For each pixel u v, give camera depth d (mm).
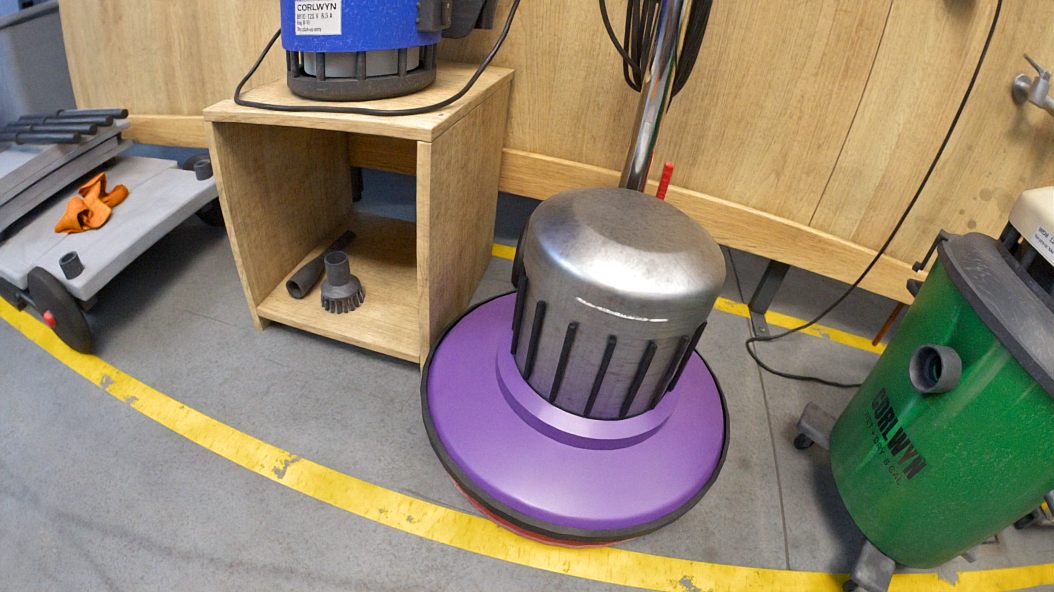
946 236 428
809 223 813
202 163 862
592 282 417
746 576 526
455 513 575
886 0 503
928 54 527
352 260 873
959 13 453
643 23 508
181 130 970
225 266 903
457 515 573
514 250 1066
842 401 806
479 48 758
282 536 506
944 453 367
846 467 536
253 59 839
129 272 845
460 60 780
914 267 478
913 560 427
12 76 1009
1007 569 470
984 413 316
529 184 892
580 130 821
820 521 594
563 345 473
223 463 565
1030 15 374
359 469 604
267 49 560
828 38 587
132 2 758
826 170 735
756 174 784
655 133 541
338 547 511
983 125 552
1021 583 437
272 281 772
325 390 699
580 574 525
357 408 683
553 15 694
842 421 596
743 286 1081
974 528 344
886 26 532
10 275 551
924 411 400
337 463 605
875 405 499
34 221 684
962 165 618
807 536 574
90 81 931
